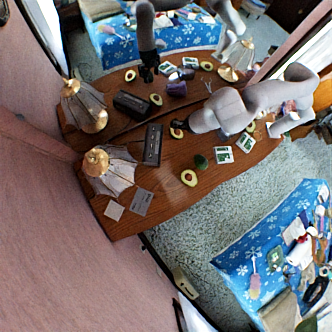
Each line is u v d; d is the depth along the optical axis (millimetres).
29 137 326
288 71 322
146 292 653
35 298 143
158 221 706
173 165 753
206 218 1595
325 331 701
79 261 364
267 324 773
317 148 2166
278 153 1908
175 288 1206
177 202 735
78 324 189
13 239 173
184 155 770
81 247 421
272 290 974
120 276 543
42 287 178
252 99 293
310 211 1144
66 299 217
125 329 308
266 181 1804
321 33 449
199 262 1514
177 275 1245
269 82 284
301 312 1028
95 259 458
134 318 396
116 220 660
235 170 821
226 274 989
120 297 429
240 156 838
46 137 392
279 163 1889
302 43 504
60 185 485
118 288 463
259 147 877
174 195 736
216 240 1583
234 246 1257
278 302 895
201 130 426
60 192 464
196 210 1577
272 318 795
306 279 1047
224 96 266
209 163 793
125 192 690
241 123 286
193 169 771
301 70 292
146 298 602
